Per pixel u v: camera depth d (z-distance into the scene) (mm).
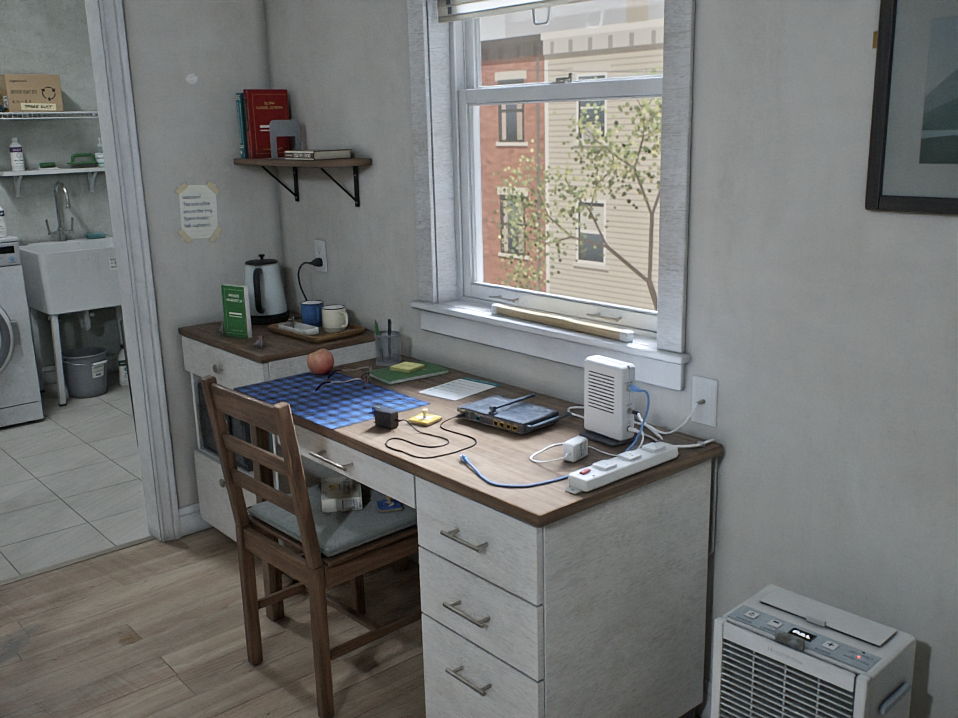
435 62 2801
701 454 2152
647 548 2099
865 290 1893
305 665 2703
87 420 5046
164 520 3523
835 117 1876
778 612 1942
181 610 3029
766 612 1944
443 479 2051
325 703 2431
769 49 1957
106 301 5362
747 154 2040
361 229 3220
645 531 2083
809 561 2106
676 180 2173
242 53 3417
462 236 2952
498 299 2824
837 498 2024
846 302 1928
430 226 2901
